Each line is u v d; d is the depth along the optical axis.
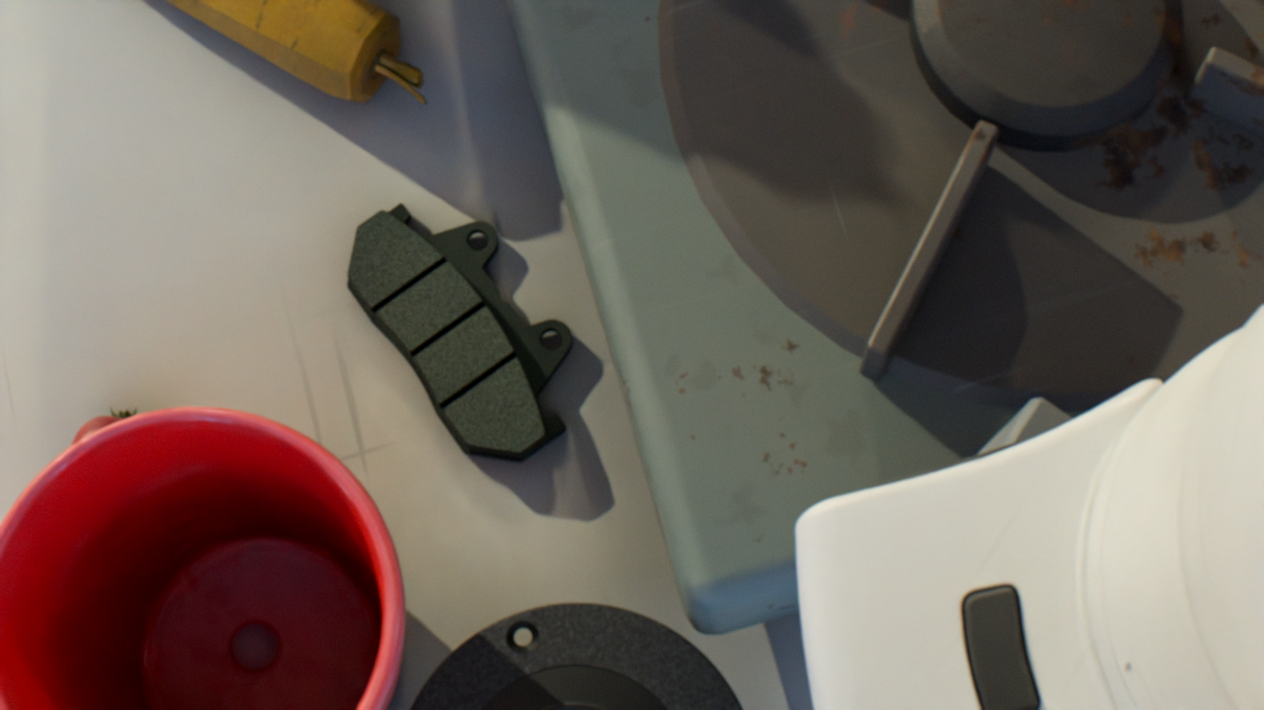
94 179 0.611
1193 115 0.452
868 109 0.475
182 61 0.620
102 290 0.594
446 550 0.535
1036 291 0.445
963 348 0.443
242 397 0.569
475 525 0.536
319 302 0.575
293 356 0.570
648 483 0.502
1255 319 0.236
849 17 0.486
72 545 0.492
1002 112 0.453
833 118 0.476
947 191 0.437
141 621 0.535
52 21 0.638
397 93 0.597
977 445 0.436
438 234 0.569
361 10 0.578
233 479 0.502
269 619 0.530
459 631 0.525
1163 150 0.451
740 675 0.501
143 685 0.530
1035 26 0.456
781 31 0.489
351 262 0.566
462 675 0.480
